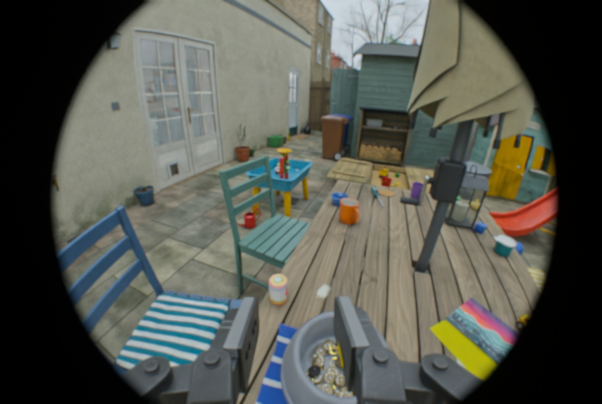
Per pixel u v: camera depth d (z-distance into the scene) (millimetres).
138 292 1444
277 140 5614
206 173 3765
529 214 2155
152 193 2620
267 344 490
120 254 741
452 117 439
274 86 5574
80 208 2018
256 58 4587
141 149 2626
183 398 57
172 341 697
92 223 2169
